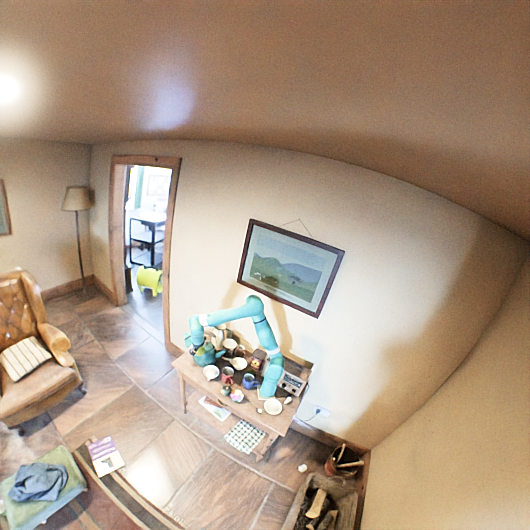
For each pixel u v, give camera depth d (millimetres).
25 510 391
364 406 1368
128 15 146
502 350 684
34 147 1309
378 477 1099
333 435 1584
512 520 249
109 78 336
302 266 1248
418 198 886
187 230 1565
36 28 124
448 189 667
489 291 826
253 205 1276
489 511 326
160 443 1285
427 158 488
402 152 536
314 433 1650
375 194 974
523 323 604
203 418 1488
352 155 803
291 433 1702
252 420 1166
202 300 1714
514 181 309
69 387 1135
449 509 466
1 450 625
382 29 138
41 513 429
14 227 1427
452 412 838
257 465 1353
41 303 1135
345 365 1336
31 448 757
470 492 439
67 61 227
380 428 1366
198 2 139
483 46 98
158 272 3016
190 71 334
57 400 1017
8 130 782
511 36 73
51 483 538
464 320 928
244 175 1239
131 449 1144
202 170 1352
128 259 3878
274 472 1323
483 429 574
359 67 229
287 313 1403
